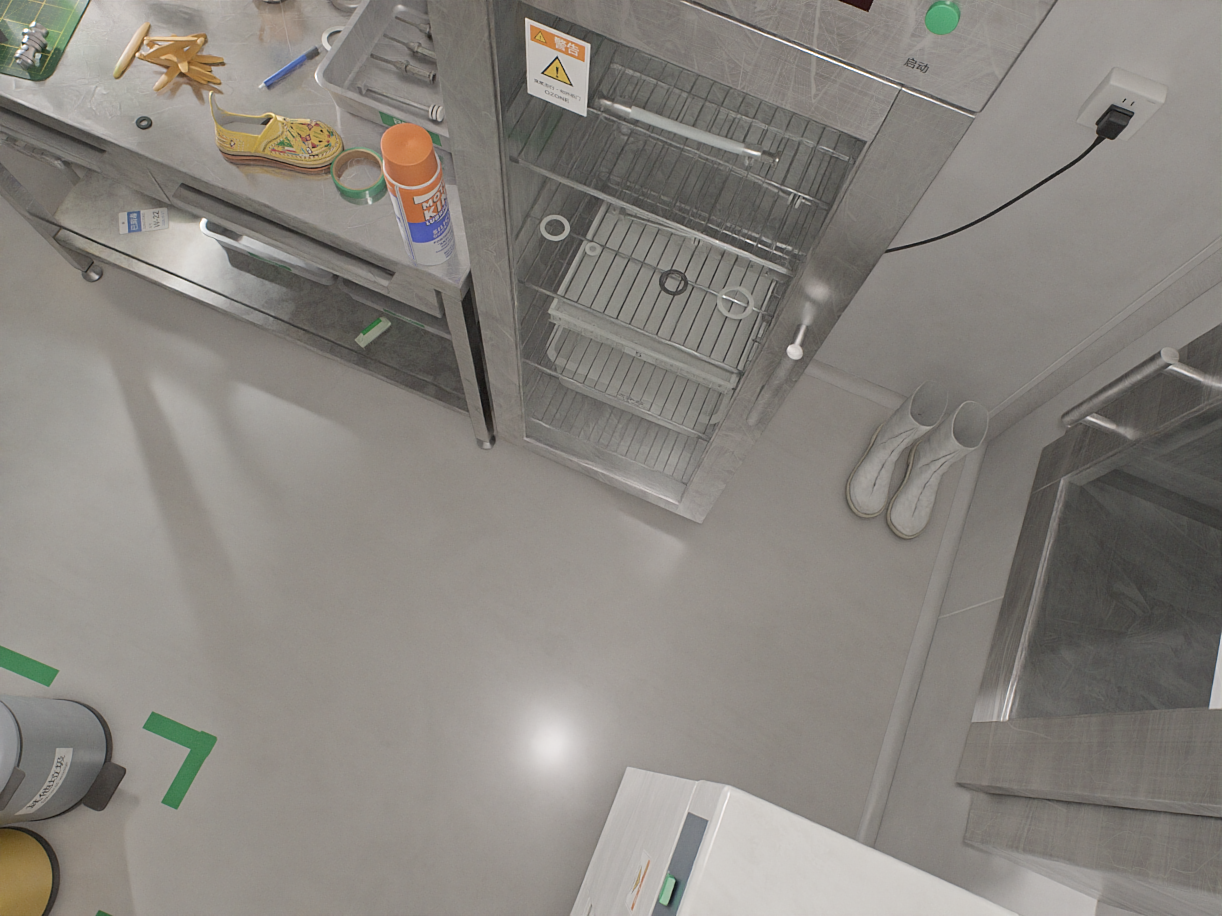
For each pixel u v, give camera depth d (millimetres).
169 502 2085
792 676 2088
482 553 2114
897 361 2190
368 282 1450
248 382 2200
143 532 2057
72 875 1822
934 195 1641
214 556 2054
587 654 2060
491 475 2180
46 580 2003
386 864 1879
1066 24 1254
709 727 2032
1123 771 848
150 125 1434
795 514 2221
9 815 1639
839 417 2321
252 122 1427
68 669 1947
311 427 2177
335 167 1425
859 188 874
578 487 2191
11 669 1936
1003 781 1054
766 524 2205
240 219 1453
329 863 1870
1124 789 837
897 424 2105
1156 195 1453
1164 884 789
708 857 638
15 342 2178
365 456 2166
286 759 1927
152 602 2008
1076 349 1880
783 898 633
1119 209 1507
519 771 1963
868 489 2205
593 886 1228
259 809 1891
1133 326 1738
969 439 2110
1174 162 1385
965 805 1626
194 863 1848
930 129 776
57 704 1801
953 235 1716
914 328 2038
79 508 2062
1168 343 1604
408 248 1373
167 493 2092
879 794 2011
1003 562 1900
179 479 2105
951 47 697
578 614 2088
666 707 2037
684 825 743
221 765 1912
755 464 2255
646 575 2134
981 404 2216
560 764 1976
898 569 2199
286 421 2176
